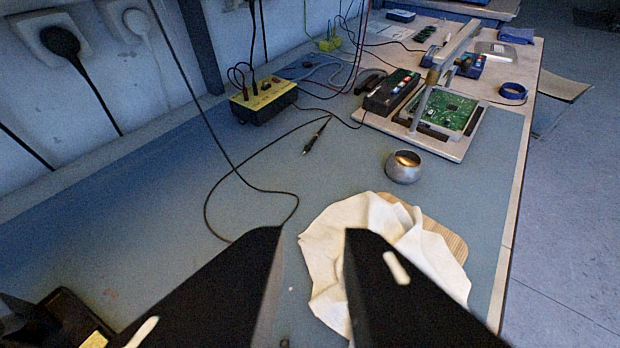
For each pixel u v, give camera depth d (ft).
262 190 1.404
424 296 0.236
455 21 3.919
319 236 1.206
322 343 0.931
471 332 0.199
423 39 3.020
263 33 2.389
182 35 1.859
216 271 0.266
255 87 1.810
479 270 1.127
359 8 3.690
